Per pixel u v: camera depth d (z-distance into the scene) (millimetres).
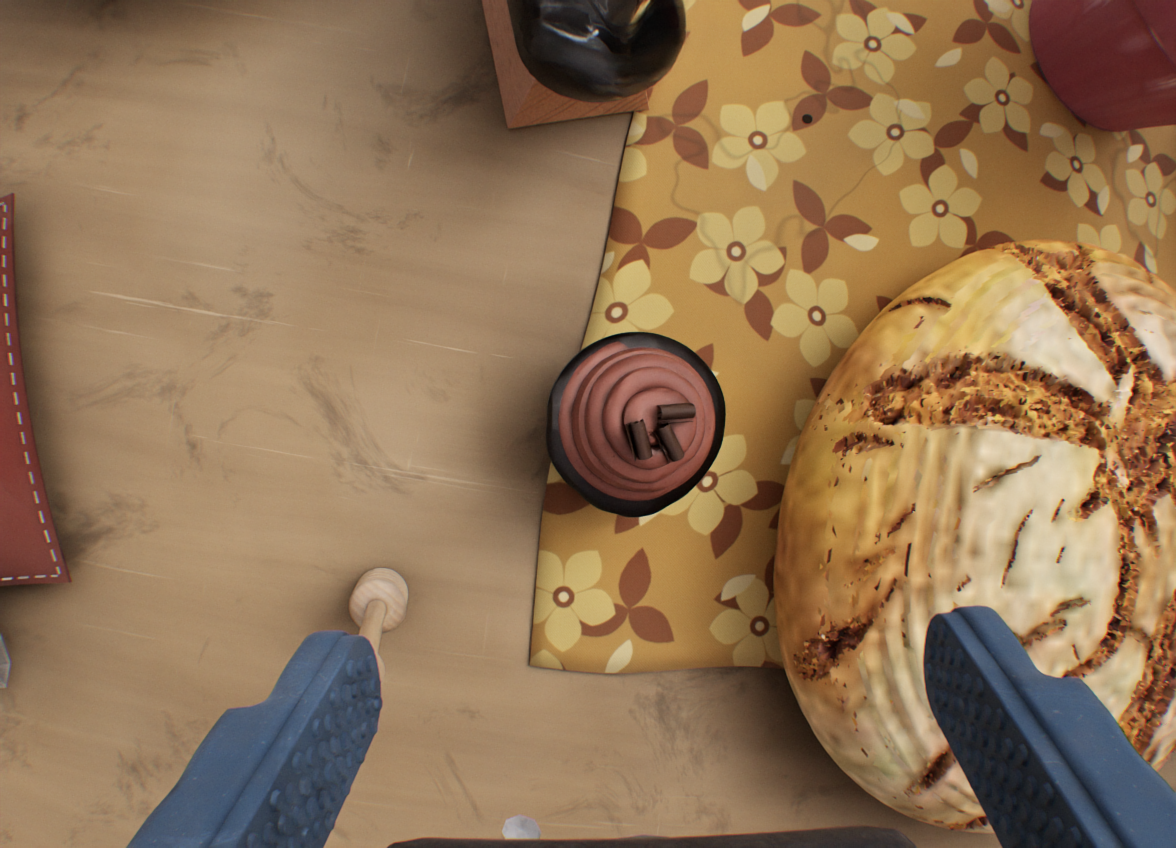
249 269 298
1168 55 277
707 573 335
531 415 321
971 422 291
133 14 285
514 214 319
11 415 259
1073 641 287
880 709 291
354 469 307
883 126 352
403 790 311
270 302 300
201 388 294
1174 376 306
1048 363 292
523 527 321
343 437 306
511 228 319
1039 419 291
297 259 302
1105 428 295
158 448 291
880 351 305
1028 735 98
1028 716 102
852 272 349
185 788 95
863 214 350
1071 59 342
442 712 314
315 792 111
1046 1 348
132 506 289
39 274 280
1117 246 382
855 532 291
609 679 328
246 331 298
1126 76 317
